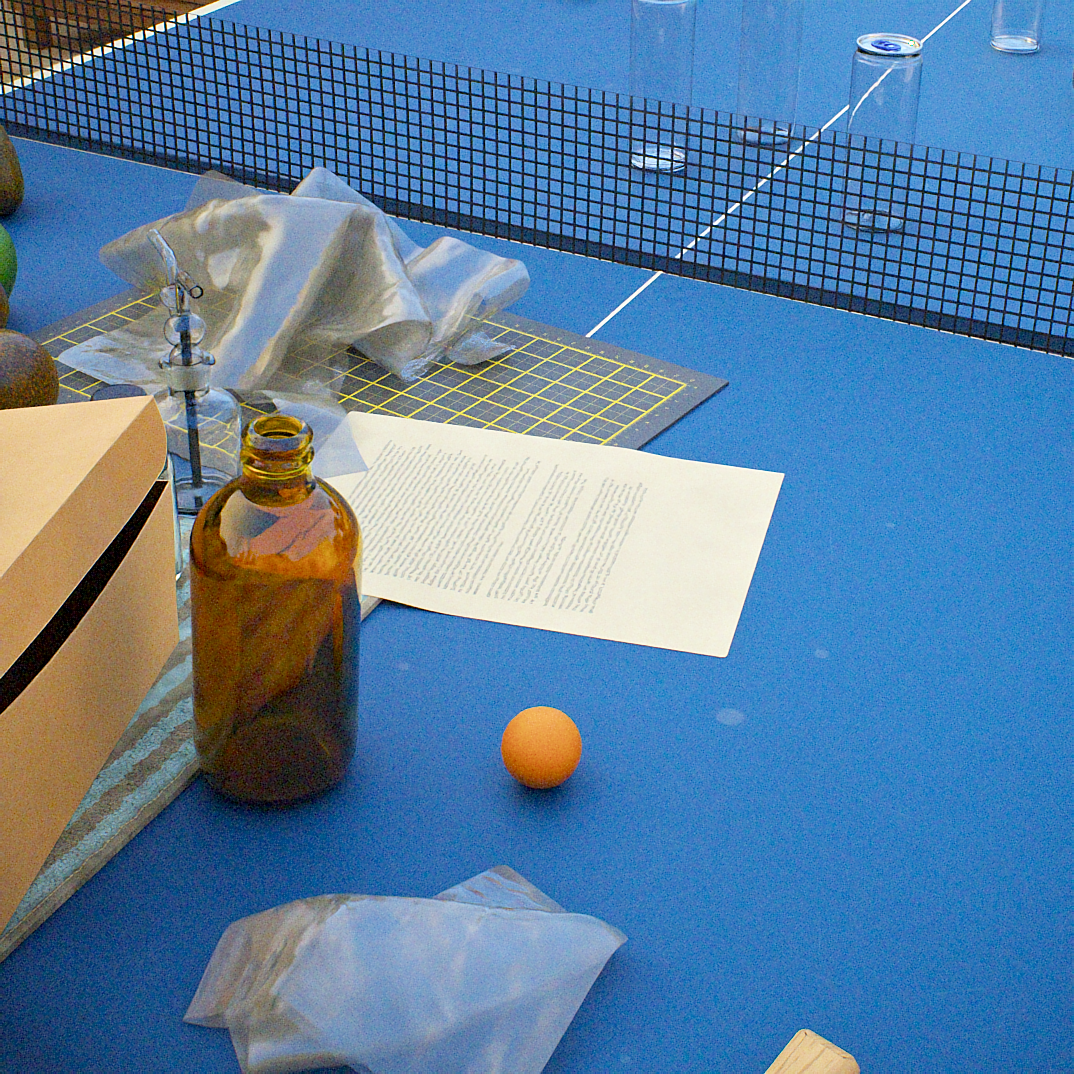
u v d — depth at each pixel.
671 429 1.247
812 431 1.251
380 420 1.237
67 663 0.852
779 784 0.921
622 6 2.168
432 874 0.855
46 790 0.841
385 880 0.850
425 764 0.925
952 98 1.904
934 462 1.219
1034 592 1.084
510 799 0.903
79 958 0.800
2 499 0.855
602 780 0.919
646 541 1.118
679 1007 0.788
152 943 0.810
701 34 2.077
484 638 1.023
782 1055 0.732
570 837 0.881
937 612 1.062
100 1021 0.769
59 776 0.855
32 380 1.148
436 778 0.916
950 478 1.201
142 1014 0.774
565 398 1.276
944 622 1.053
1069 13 2.209
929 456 1.226
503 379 1.299
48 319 1.364
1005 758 0.945
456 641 1.020
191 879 0.846
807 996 0.796
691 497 1.166
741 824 0.893
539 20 2.104
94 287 1.417
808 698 0.985
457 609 1.046
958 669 1.013
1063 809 0.911
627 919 0.833
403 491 1.156
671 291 1.448
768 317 1.412
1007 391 1.315
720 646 1.023
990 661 1.021
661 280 1.467
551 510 1.142
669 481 1.183
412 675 0.991
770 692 0.988
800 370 1.333
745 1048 0.769
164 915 0.825
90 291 1.410
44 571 0.817
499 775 0.919
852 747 0.949
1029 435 1.257
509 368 1.314
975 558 1.115
